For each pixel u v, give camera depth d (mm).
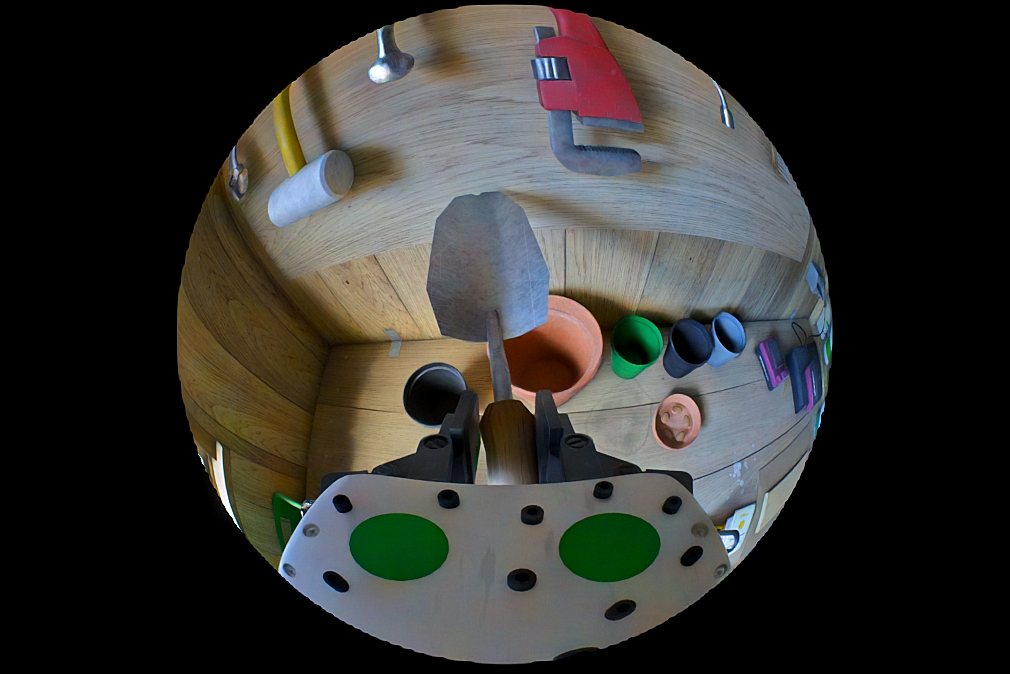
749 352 416
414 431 453
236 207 219
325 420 482
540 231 338
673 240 322
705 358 370
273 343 404
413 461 79
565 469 76
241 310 307
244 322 317
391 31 56
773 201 170
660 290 413
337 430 467
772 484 226
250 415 306
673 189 228
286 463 375
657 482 54
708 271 359
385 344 564
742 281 360
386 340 572
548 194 260
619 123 141
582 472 74
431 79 145
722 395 389
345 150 197
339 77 108
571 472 74
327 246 309
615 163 175
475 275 196
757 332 433
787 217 172
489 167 236
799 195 98
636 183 233
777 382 323
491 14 69
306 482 419
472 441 108
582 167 183
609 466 82
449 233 206
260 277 358
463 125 194
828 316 214
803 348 316
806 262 238
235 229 253
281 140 122
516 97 168
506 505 53
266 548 157
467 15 68
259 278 355
